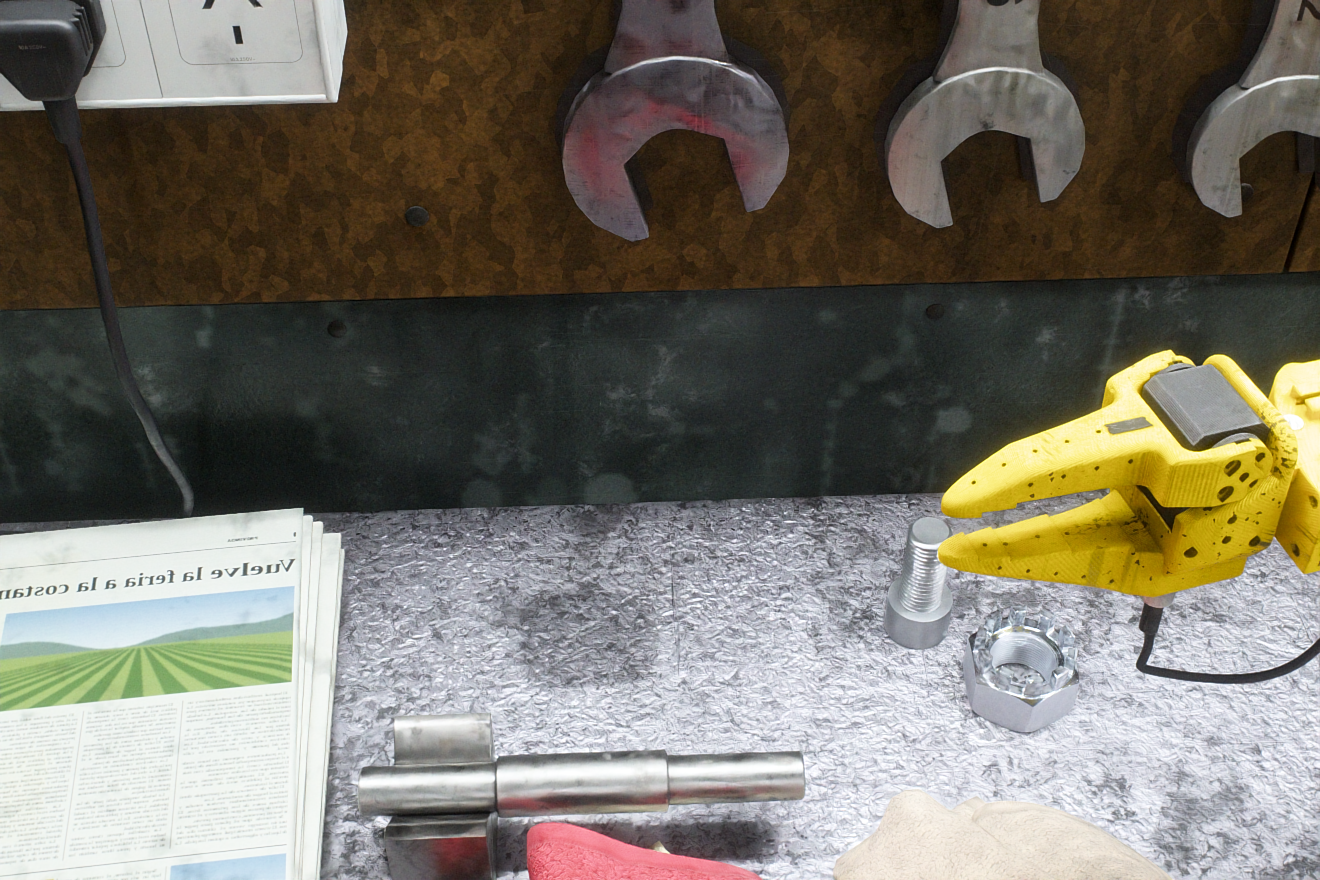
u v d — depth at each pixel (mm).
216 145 690
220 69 612
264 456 835
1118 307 793
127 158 693
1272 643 800
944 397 827
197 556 793
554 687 783
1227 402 499
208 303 746
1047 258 748
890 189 719
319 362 795
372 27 657
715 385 815
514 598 822
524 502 865
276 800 695
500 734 764
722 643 801
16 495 846
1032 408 835
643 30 639
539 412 823
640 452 844
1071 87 688
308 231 721
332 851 720
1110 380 512
